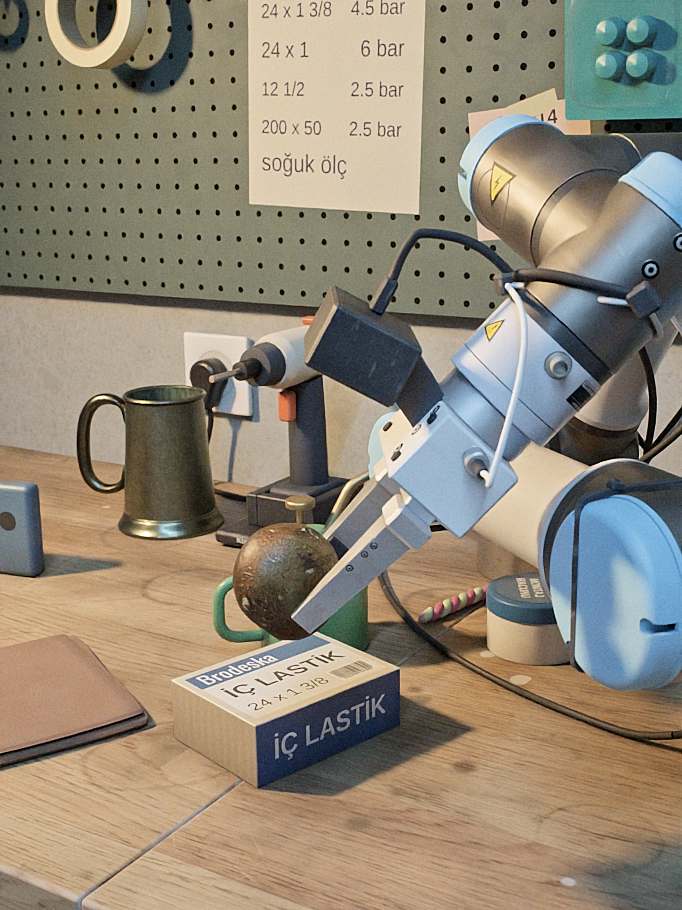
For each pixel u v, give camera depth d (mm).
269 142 1191
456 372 595
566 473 667
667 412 1066
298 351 1071
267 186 1204
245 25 1177
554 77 1029
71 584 1039
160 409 1130
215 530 1175
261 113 1188
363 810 684
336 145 1153
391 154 1124
